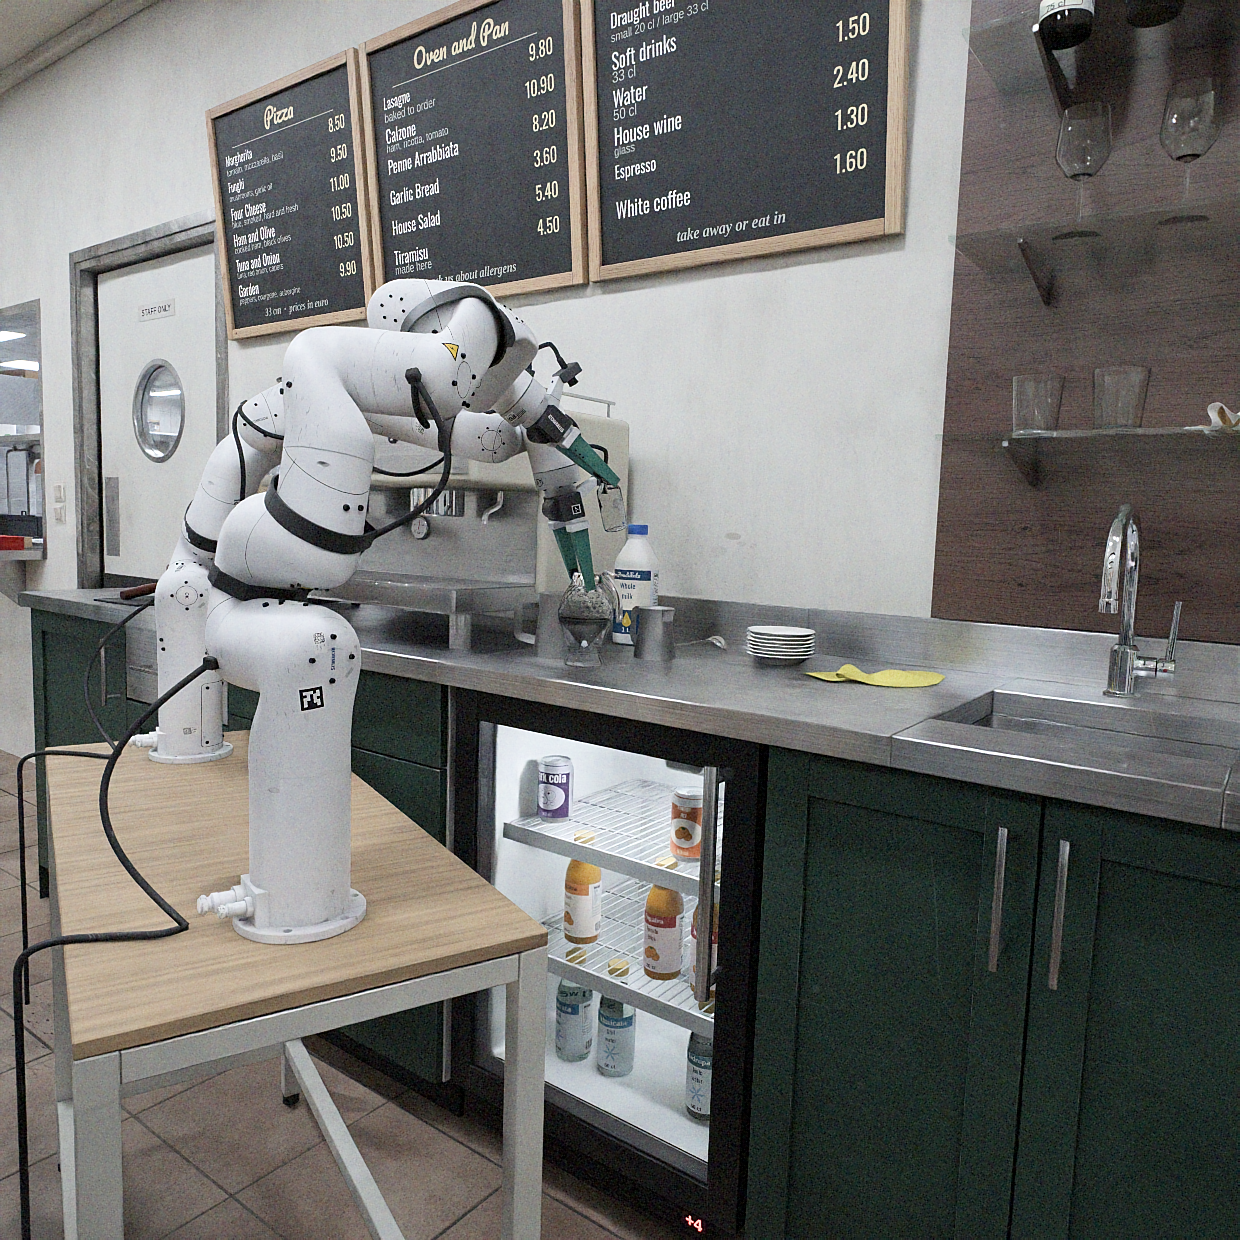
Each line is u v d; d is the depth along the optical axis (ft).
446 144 7.576
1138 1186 3.373
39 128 12.214
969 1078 3.688
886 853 3.862
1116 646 4.748
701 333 6.486
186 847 3.637
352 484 2.894
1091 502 5.025
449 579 6.297
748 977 4.326
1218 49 4.568
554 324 7.262
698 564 6.617
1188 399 4.732
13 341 30.036
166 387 39.856
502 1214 3.128
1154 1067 3.318
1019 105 5.116
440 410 3.045
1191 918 3.221
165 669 4.833
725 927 4.380
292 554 2.835
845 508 5.939
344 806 2.977
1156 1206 3.342
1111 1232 3.436
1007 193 5.180
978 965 3.640
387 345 3.006
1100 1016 3.413
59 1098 5.188
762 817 4.299
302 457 2.841
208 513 4.808
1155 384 4.814
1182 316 4.726
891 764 3.697
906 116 5.465
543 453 4.905
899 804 3.790
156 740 4.875
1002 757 3.442
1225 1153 3.204
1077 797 3.298
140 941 2.836
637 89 6.456
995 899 3.445
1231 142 4.560
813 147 5.793
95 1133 2.340
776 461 6.206
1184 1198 3.287
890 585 5.795
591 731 4.791
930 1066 3.807
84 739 8.180
